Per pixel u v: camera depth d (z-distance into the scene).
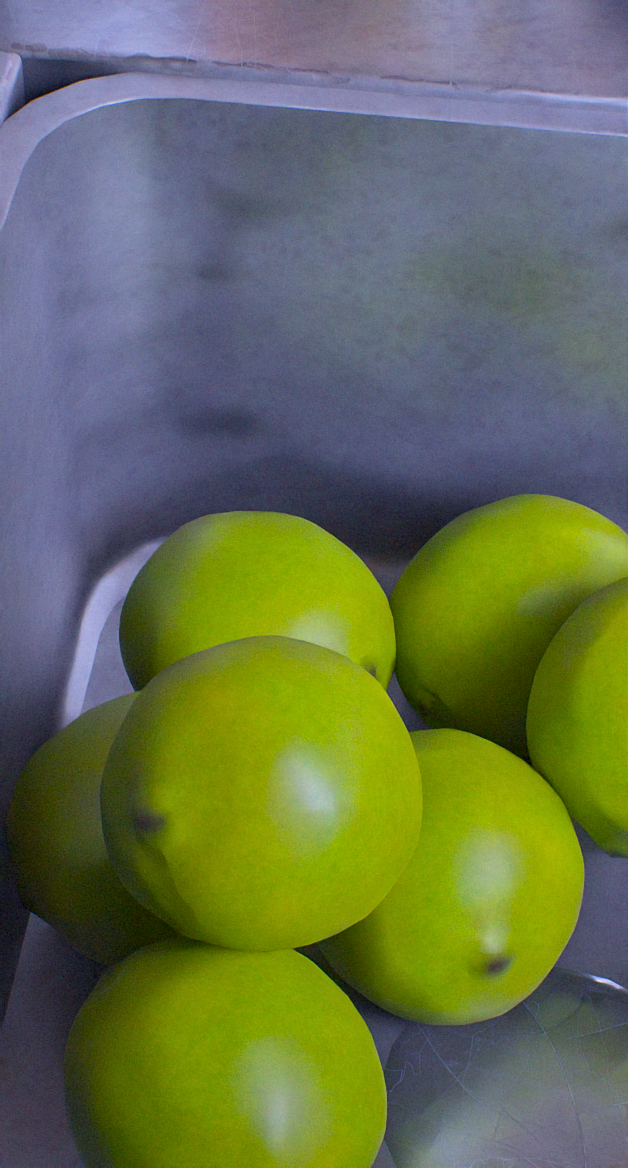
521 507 0.609
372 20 0.597
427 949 0.529
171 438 0.655
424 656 0.597
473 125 0.577
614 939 0.591
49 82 0.592
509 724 0.595
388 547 0.676
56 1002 0.574
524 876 0.532
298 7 0.601
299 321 0.624
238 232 0.607
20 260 0.563
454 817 0.531
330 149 0.586
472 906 0.527
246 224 0.605
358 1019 0.518
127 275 0.614
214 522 0.603
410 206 0.595
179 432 0.654
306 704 0.485
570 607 0.589
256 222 0.604
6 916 0.588
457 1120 0.554
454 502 0.662
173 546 0.604
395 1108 0.555
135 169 0.593
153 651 0.593
